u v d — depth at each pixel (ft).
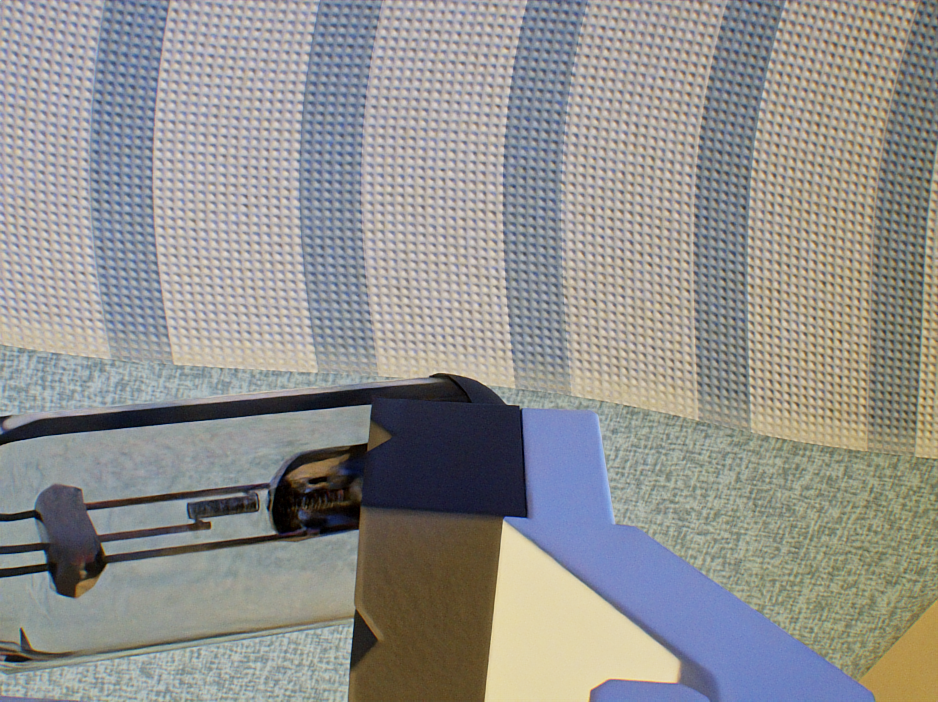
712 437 0.956
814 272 0.911
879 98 0.870
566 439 0.356
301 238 0.854
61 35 0.789
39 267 0.840
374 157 0.841
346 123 0.831
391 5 0.808
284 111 0.823
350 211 0.852
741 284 0.907
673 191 0.876
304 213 0.849
